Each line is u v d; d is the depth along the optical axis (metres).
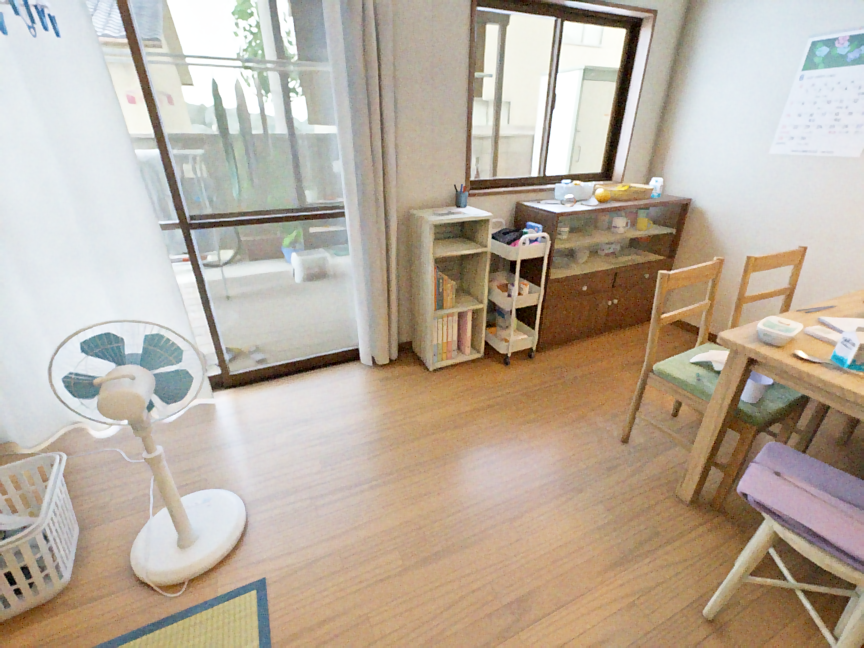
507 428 1.865
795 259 1.776
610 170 2.760
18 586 1.112
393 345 2.342
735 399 1.280
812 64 1.947
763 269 1.709
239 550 1.324
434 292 2.148
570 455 1.711
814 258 2.077
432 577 1.244
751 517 1.440
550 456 1.705
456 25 1.899
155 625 1.121
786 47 2.026
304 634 1.104
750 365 1.217
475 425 1.883
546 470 1.635
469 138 2.138
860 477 1.609
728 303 2.499
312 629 1.115
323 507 1.473
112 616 1.147
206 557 1.260
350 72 1.764
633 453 1.722
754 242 2.309
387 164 1.904
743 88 2.222
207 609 1.158
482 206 2.353
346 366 2.353
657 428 1.616
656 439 1.801
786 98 2.062
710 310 1.691
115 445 1.764
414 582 1.230
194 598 1.189
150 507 1.470
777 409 1.316
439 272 2.209
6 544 1.043
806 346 1.159
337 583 1.227
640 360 2.419
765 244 2.262
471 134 2.134
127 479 1.593
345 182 1.874
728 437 1.814
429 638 1.095
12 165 1.412
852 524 0.884
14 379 1.632
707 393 1.400
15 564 1.080
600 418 1.931
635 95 2.512
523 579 1.239
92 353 1.053
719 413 1.312
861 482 0.989
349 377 2.248
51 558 1.265
